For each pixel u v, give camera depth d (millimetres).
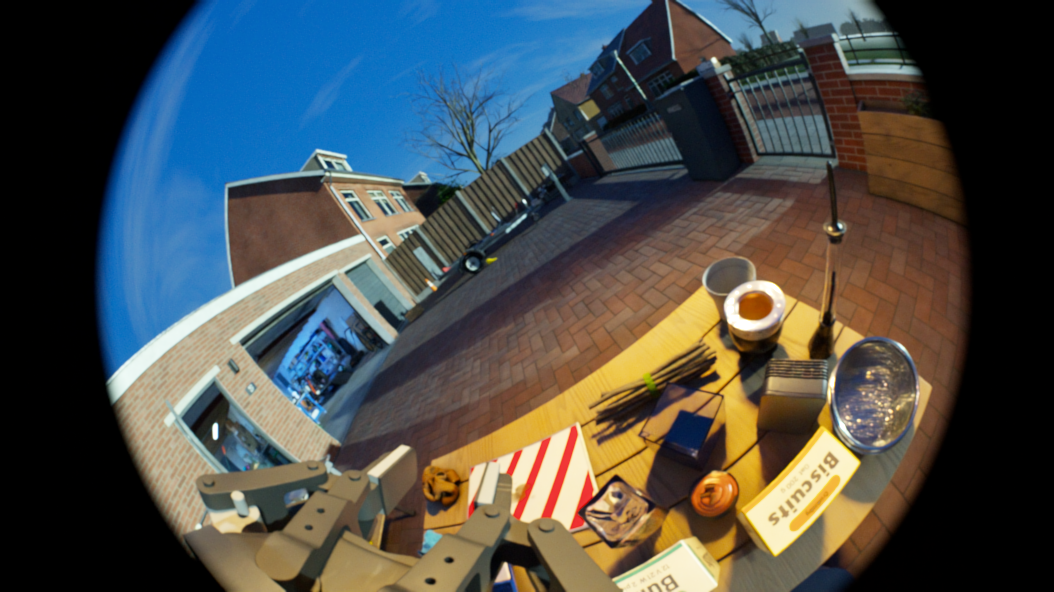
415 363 3228
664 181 2874
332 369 7628
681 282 1388
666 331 463
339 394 5239
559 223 4346
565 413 459
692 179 2364
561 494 308
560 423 445
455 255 7391
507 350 2053
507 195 7047
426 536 288
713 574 67
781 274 876
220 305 1617
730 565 88
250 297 2270
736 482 159
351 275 5627
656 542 173
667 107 1904
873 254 415
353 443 2305
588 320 1711
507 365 1872
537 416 495
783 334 269
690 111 1686
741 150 1805
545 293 2476
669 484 235
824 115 693
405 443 1741
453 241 7246
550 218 5144
